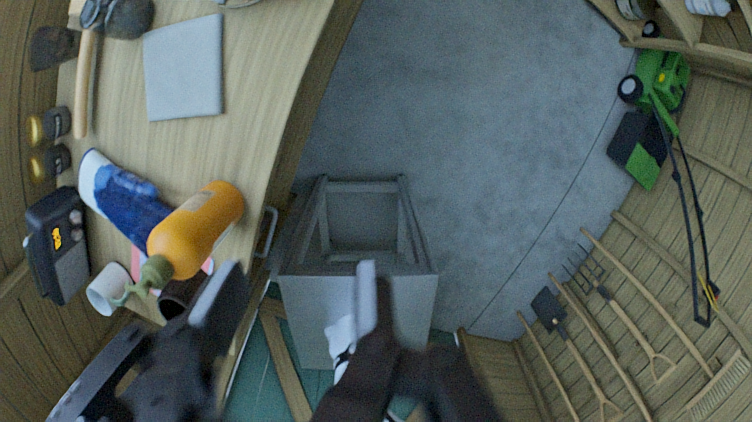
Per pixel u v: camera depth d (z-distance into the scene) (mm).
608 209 1469
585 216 1487
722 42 500
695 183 927
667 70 854
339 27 867
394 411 1212
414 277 698
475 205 1440
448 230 1503
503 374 1646
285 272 700
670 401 710
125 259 507
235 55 346
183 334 75
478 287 1697
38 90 278
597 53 1047
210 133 398
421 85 1166
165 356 67
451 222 1482
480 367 1639
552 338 1663
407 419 1171
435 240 1530
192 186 438
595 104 1177
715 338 614
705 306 729
